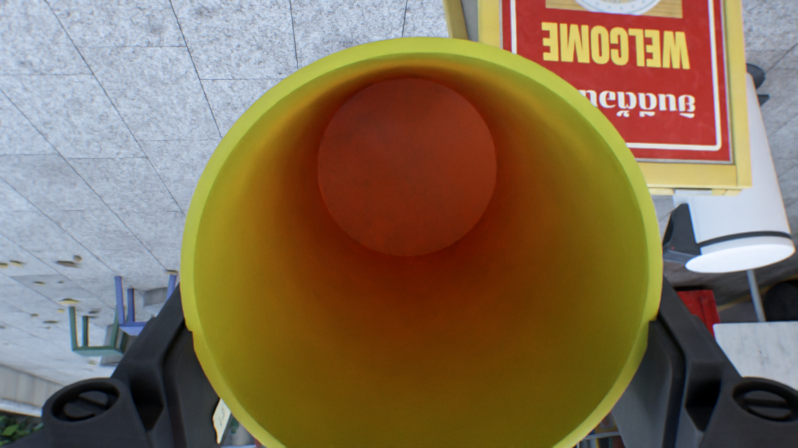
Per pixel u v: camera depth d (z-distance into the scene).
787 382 3.091
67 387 0.107
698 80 1.056
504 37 1.002
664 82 1.044
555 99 0.116
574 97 0.111
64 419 0.104
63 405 0.106
